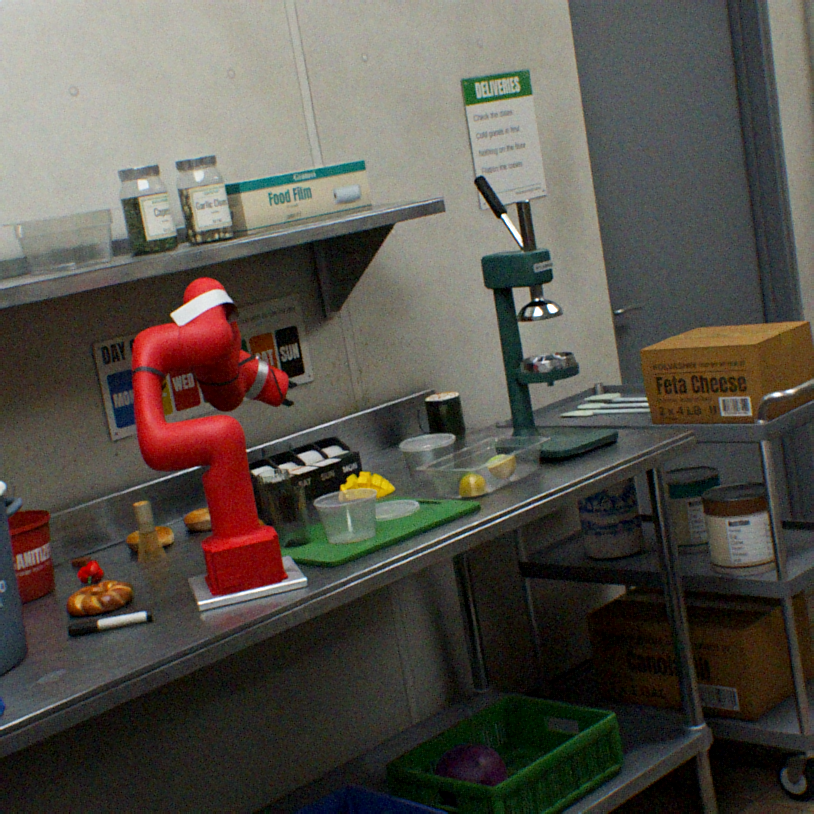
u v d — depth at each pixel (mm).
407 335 3857
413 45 3872
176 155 3377
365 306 3760
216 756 3450
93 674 2393
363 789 3150
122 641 2535
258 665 3531
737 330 3762
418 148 3884
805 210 5099
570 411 4101
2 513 2503
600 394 4256
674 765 3399
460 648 3987
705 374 3629
